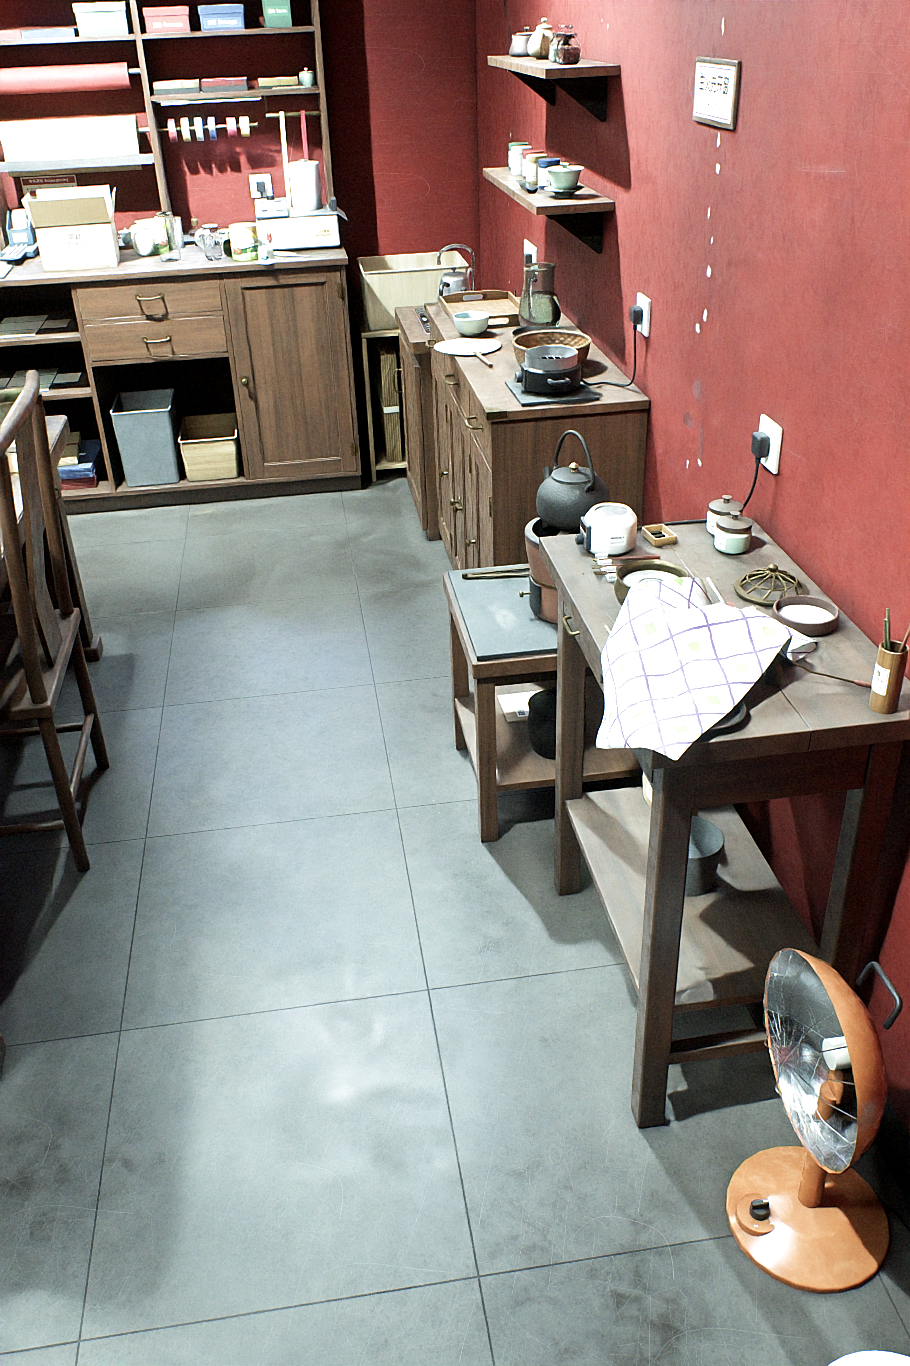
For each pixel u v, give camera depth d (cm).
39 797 286.8
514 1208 184.7
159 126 443.6
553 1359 164.1
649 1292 172.0
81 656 279.3
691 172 230.0
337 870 258.4
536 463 277.2
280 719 314.1
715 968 193.1
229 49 434.0
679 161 236.1
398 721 311.0
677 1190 186.4
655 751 152.1
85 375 443.5
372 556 404.4
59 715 320.0
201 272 406.8
